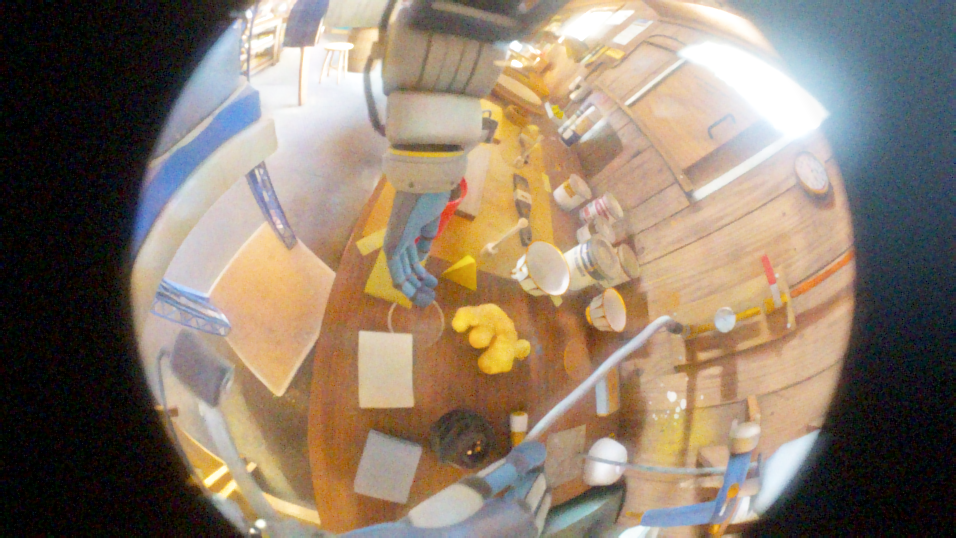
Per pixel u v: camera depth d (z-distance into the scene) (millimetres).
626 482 290
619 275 442
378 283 249
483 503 61
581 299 451
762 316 177
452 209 250
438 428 212
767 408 103
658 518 82
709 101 261
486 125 183
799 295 101
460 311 279
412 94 94
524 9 54
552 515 237
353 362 208
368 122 1332
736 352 218
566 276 360
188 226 55
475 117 117
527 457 92
